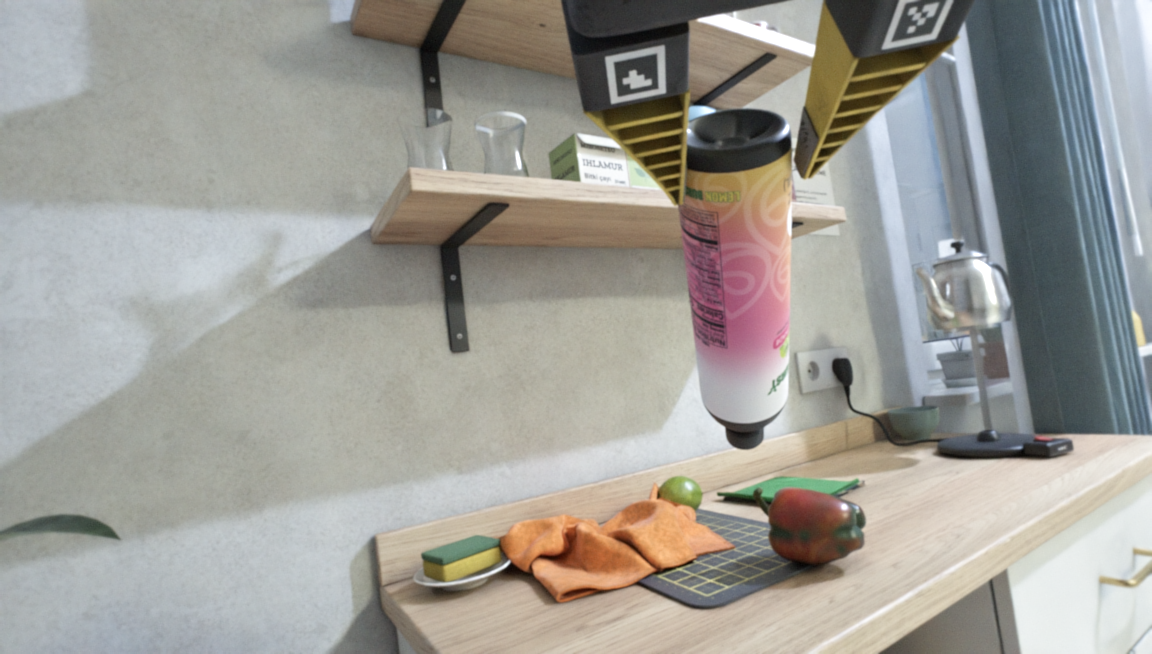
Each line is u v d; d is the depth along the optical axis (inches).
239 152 25.89
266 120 26.64
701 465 37.51
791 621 17.87
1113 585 27.53
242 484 24.45
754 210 9.86
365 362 27.77
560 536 26.12
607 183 28.73
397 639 27.02
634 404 36.07
